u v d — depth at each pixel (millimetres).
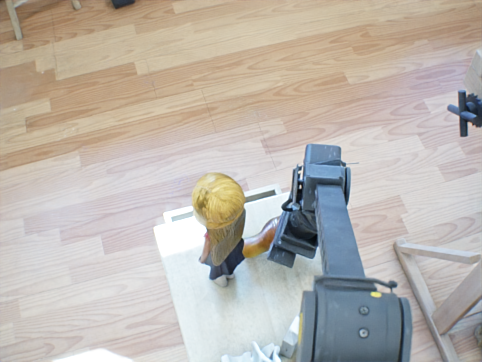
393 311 440
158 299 1628
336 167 821
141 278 1659
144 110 1957
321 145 917
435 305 1615
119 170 1839
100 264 1680
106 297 1630
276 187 1268
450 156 1865
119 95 1990
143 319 1598
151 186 1810
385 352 431
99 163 1852
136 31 2142
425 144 1888
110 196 1792
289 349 933
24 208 1771
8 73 2047
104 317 1600
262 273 1059
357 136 1903
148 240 1719
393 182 1816
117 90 2001
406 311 444
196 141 1893
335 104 1969
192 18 2174
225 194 767
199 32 2137
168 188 1807
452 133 1911
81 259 1687
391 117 1942
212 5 2209
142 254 1696
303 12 2190
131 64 2060
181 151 1874
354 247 591
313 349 448
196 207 778
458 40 2126
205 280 1052
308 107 1962
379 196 1792
